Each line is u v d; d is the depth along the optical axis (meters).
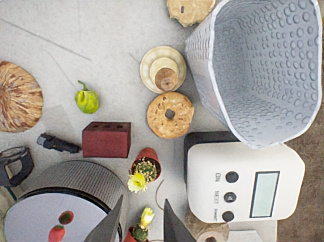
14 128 0.334
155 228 0.434
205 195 0.273
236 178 0.258
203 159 0.268
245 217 0.285
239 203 0.276
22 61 0.311
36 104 0.324
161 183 0.392
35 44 0.303
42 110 0.338
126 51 0.310
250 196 0.273
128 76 0.323
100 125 0.327
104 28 0.299
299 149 1.226
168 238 0.191
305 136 1.198
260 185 0.266
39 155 0.367
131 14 0.293
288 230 1.449
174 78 0.178
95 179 0.328
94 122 0.341
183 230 0.180
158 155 0.374
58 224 0.297
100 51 0.309
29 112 0.324
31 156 0.367
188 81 0.329
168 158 0.376
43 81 0.322
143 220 0.391
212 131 0.360
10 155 0.316
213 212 0.280
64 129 0.351
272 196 0.272
